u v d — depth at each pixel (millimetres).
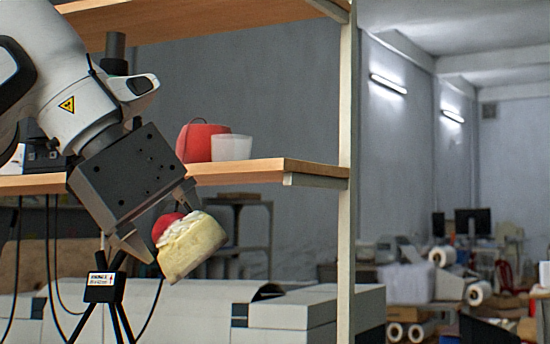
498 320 3145
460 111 12399
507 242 10470
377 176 8341
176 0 1116
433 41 9958
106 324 1567
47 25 686
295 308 1383
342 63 1190
